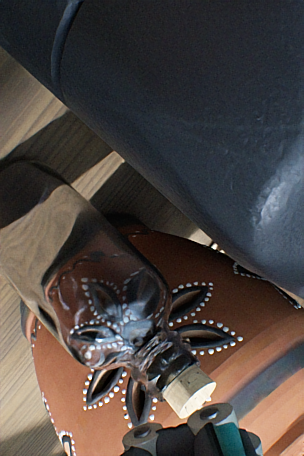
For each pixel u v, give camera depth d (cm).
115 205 33.3
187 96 12.6
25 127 25.4
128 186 33.0
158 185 14.1
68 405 28.3
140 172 14.5
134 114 13.4
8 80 23.4
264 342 26.8
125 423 26.3
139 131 13.5
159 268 28.9
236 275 29.3
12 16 15.1
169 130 12.9
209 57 12.5
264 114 11.9
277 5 12.2
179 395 22.5
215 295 27.9
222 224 12.8
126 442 14.0
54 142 27.1
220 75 12.4
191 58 12.6
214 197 12.6
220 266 29.6
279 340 27.2
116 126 14.0
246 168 12.1
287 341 27.4
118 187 32.4
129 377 26.6
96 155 29.6
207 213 13.0
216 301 27.6
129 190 33.3
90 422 27.4
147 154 13.6
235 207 12.4
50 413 30.0
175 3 13.0
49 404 29.8
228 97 12.2
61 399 28.7
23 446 44.8
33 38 14.8
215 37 12.5
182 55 12.7
